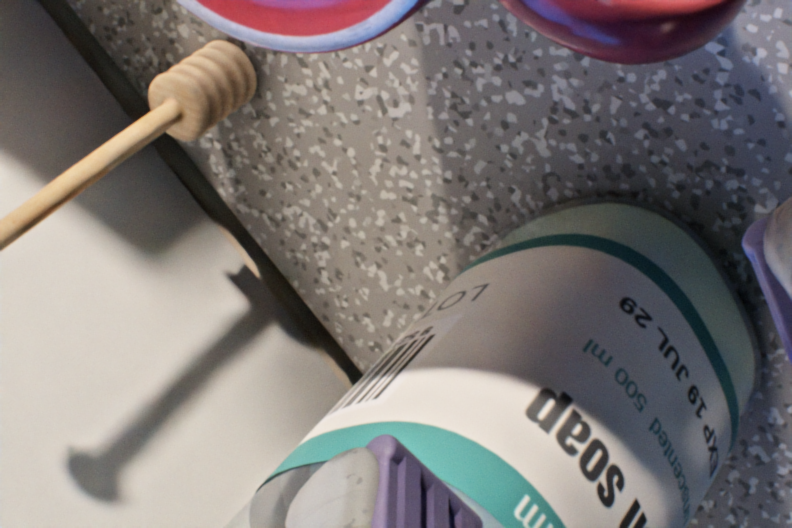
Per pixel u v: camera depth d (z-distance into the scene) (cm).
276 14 23.3
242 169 40.2
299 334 42.6
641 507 27.6
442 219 37.0
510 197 35.3
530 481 25.6
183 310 40.2
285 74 37.3
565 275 30.1
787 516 35.9
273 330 42.0
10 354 36.1
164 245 40.7
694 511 30.2
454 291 32.1
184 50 38.9
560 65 32.4
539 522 25.3
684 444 29.3
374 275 39.6
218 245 41.9
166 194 41.4
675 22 21.8
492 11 32.6
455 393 27.0
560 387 27.3
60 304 37.7
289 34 23.3
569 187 34.1
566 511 25.9
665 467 28.5
